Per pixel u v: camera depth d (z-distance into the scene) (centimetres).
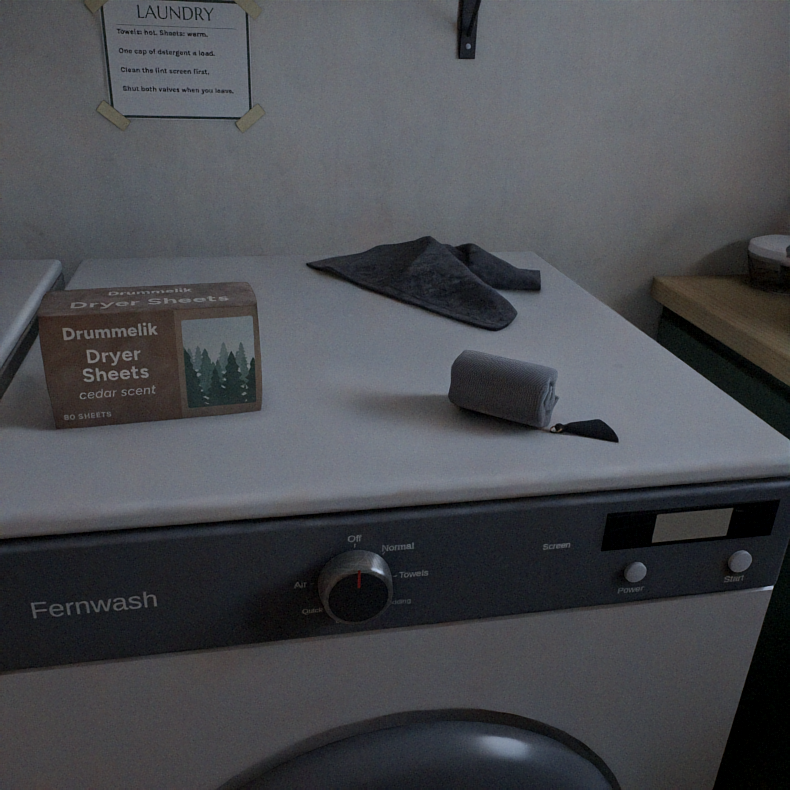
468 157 125.1
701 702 77.3
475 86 120.7
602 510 64.0
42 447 62.7
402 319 93.4
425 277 100.7
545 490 62.3
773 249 129.2
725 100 129.6
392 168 123.5
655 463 64.2
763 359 111.8
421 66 118.0
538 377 65.8
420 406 72.1
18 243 117.2
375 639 65.6
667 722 77.6
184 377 66.4
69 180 115.0
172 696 63.8
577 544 65.0
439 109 121.1
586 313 97.9
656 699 75.8
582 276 137.9
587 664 71.8
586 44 121.4
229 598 60.4
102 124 112.7
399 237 128.4
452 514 61.3
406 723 71.6
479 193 128.0
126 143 114.4
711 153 133.0
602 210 133.5
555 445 66.3
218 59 112.0
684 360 134.0
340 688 67.1
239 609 61.0
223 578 59.5
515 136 125.2
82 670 61.0
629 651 72.2
